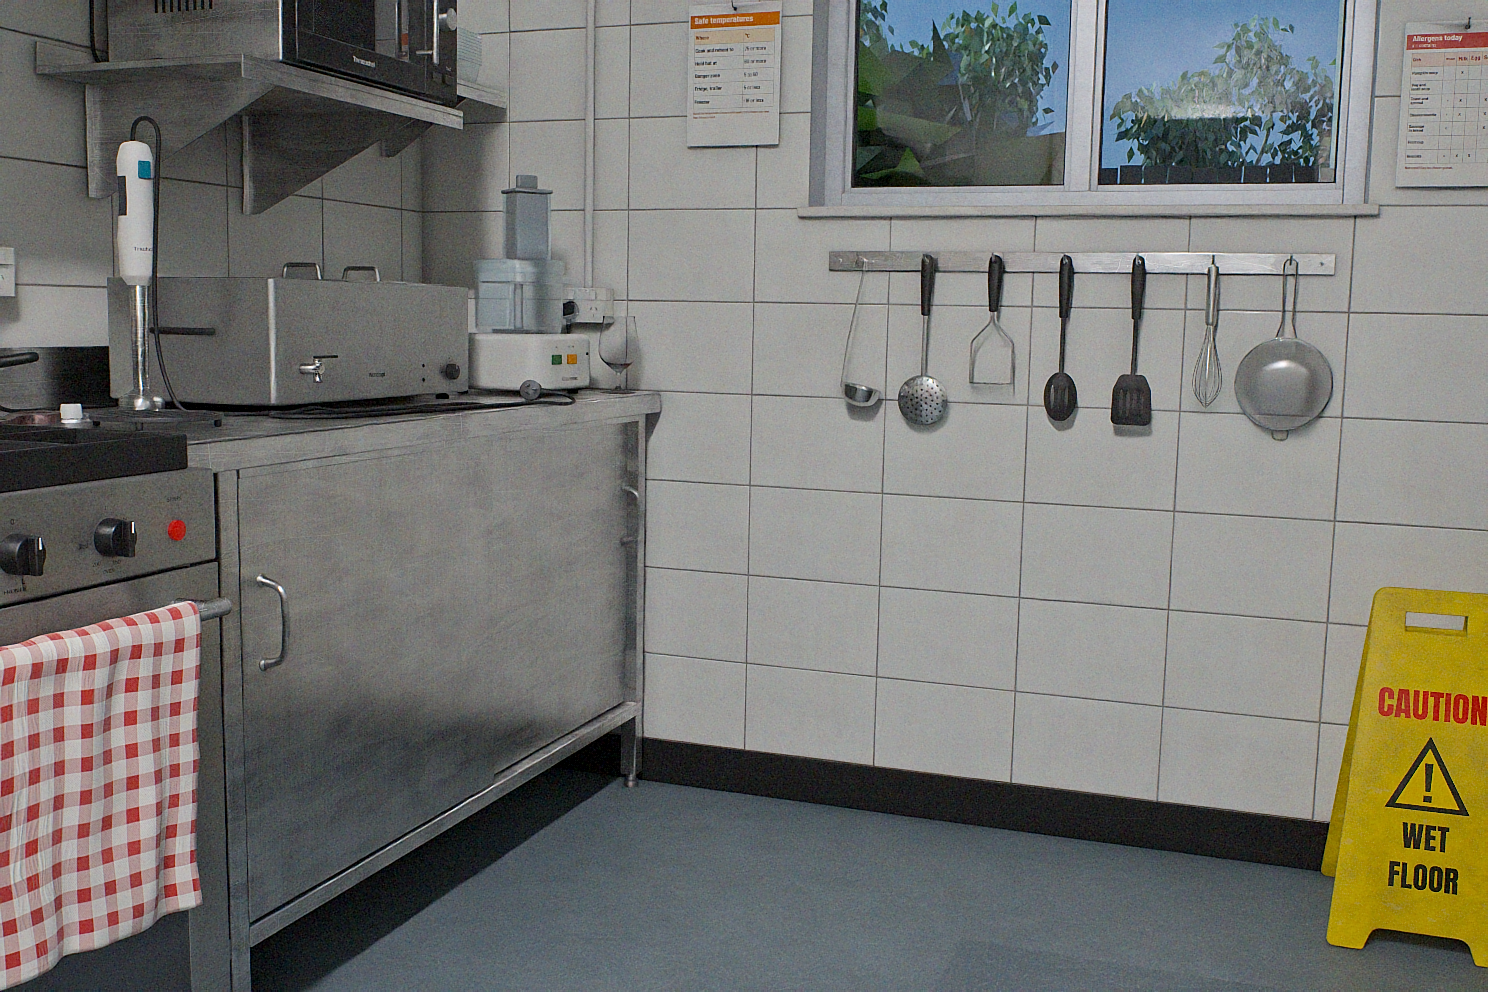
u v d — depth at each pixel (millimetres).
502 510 2709
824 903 2674
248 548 2000
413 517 2386
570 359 3007
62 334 2416
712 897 2693
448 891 2695
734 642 3259
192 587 1699
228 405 2513
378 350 2547
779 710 3239
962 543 3054
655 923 2572
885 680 3146
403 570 2368
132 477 1613
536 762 2839
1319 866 2867
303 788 2150
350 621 2237
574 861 2857
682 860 2874
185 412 2080
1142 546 2926
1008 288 2962
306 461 2100
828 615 3175
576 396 2984
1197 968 2425
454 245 3393
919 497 3075
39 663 1402
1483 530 2708
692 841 2980
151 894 1558
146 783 1547
